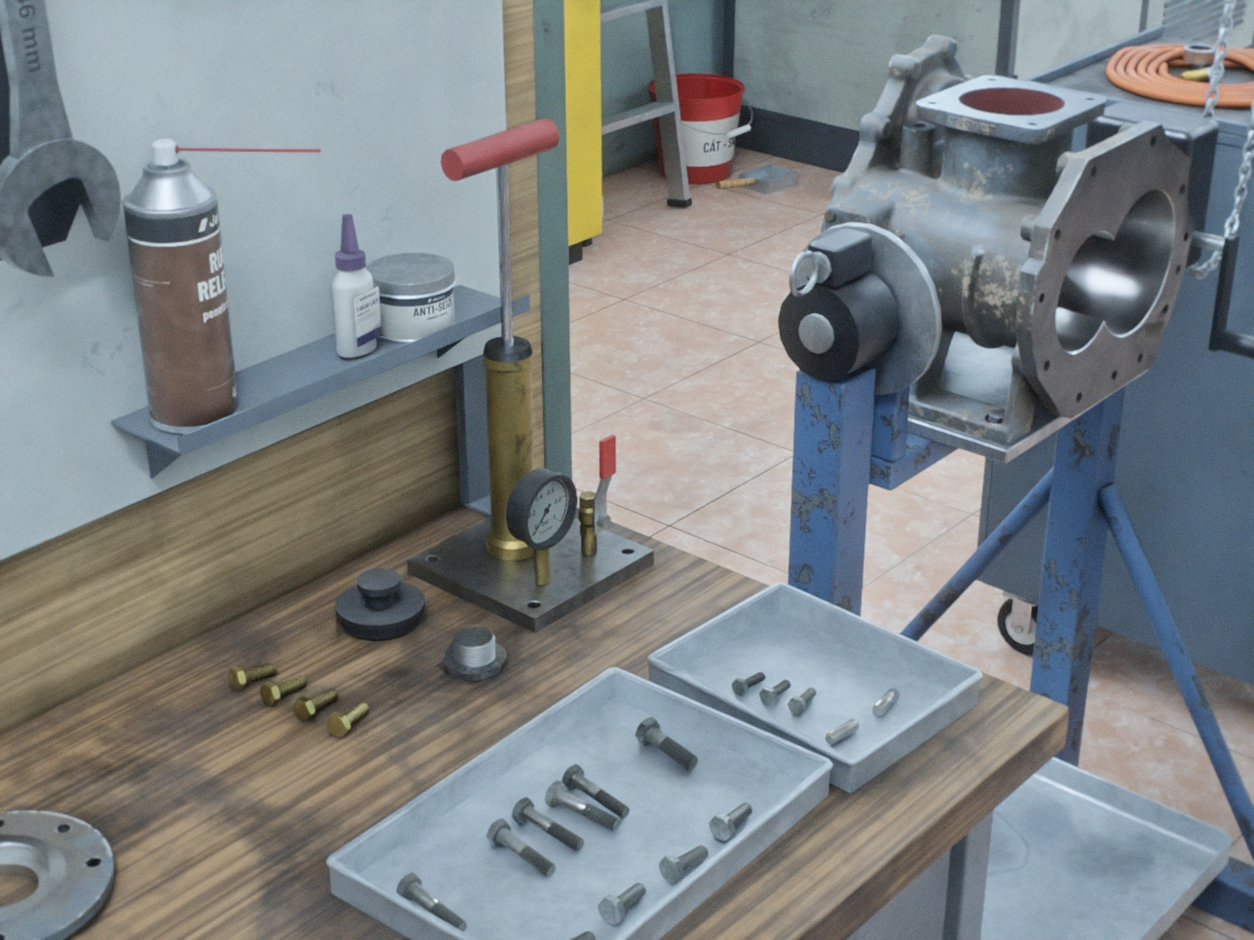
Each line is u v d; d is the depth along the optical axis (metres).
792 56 5.387
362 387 1.624
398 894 1.272
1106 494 2.465
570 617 1.611
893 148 2.141
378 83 1.537
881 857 1.324
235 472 1.586
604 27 5.198
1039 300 1.923
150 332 1.377
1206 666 2.862
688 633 1.531
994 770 1.416
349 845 1.290
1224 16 2.312
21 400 1.367
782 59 5.414
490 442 1.634
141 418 1.434
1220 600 2.807
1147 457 2.805
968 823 1.404
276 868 1.316
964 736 1.453
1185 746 2.911
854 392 1.930
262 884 1.300
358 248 1.502
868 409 1.961
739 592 1.647
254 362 1.523
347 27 1.496
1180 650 2.480
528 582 1.635
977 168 2.019
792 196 5.229
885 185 2.085
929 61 2.146
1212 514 2.767
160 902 1.284
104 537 1.501
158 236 1.339
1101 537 2.521
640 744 1.440
